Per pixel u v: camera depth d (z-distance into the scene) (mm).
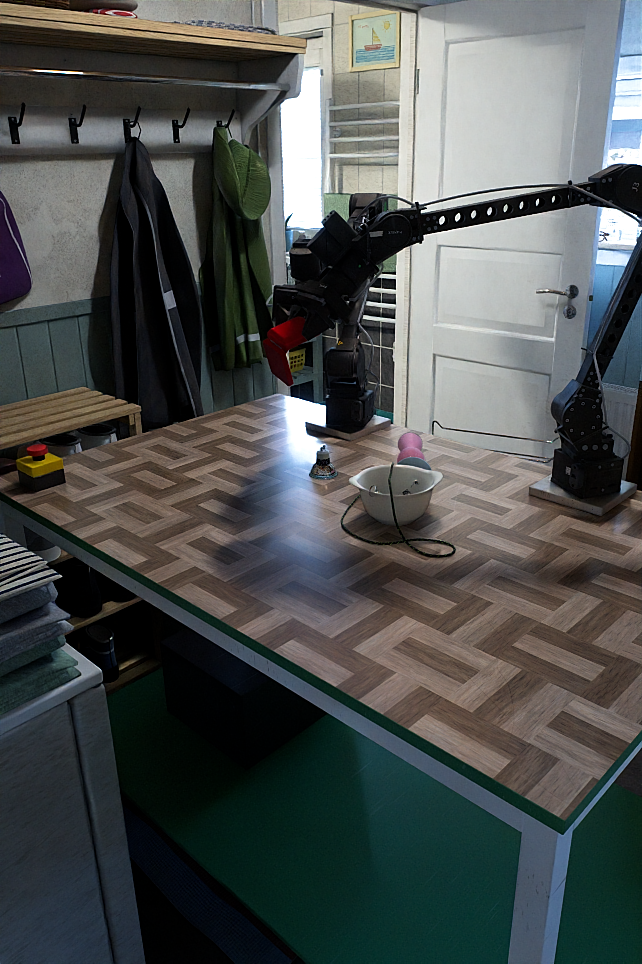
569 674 996
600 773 837
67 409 2133
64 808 1108
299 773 1749
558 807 795
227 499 1523
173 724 1907
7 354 2172
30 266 2157
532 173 2885
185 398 2396
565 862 850
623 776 2036
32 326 2204
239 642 1109
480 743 883
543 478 1591
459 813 1635
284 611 1146
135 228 2251
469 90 2954
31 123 2043
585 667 1009
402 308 3511
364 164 3775
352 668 1016
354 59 3633
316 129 4096
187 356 2404
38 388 2264
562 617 1118
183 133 2372
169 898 1715
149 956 1601
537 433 3192
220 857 1543
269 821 1624
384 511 1369
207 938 1635
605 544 1321
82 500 1531
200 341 2414
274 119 2613
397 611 1140
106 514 1469
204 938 1636
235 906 1694
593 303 3178
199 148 2426
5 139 2006
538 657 1031
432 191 3180
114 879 1216
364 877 1495
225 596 1188
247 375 2833
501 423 3290
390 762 1775
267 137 2614
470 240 3131
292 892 1467
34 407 2152
